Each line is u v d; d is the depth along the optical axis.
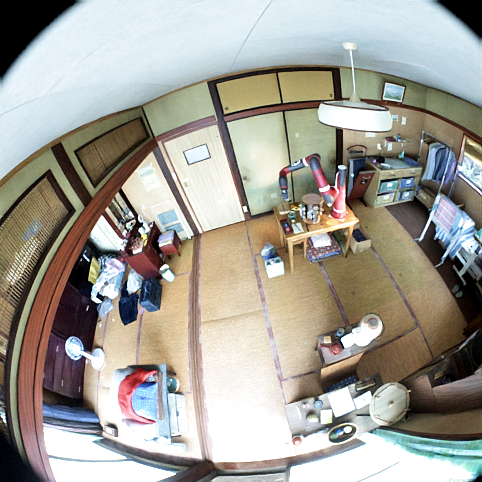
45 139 0.417
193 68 0.852
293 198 3.338
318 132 2.486
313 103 2.117
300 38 0.512
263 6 0.188
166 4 0.095
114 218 2.420
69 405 1.445
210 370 1.928
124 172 1.381
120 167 1.346
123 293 2.836
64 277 0.664
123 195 2.604
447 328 1.525
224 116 2.163
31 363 0.295
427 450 0.342
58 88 0.160
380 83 1.799
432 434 0.444
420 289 1.979
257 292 2.504
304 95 2.038
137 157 1.629
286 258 2.776
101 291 2.705
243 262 2.877
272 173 2.960
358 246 2.443
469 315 1.465
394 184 2.761
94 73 0.238
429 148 2.107
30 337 0.346
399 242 2.537
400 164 2.586
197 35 0.321
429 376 0.866
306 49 0.766
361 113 0.700
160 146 2.242
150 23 0.145
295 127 2.401
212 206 3.172
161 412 1.326
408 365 1.467
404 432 0.736
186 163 2.535
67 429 0.783
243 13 0.222
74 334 1.978
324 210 2.225
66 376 1.536
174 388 1.757
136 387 1.307
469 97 0.643
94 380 1.867
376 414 1.002
